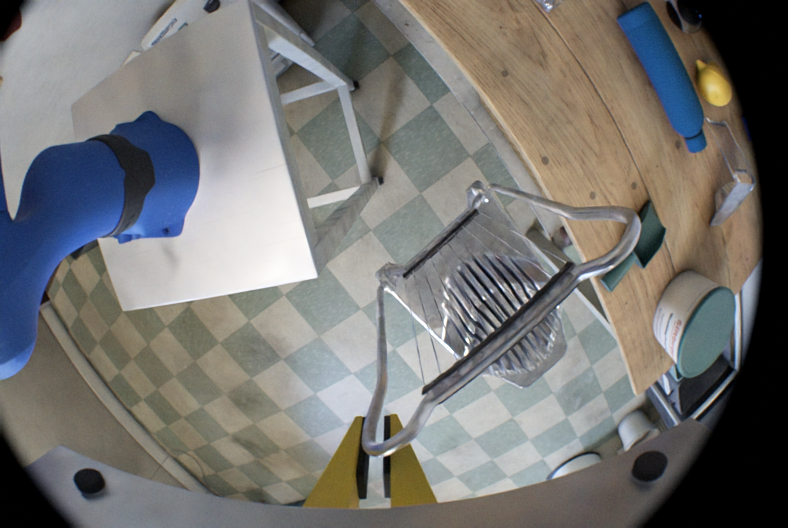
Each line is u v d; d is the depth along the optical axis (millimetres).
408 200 1374
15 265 186
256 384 1700
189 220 489
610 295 461
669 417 994
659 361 472
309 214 504
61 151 261
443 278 196
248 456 1875
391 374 1571
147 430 2007
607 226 439
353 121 1130
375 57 1257
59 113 815
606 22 363
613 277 425
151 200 394
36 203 234
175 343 1722
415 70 1249
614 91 389
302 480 1866
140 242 513
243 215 474
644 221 423
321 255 512
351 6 1215
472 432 1604
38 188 239
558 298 70
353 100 1310
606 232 441
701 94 344
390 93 1285
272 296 1556
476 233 190
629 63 372
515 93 418
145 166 368
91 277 1729
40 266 218
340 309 1524
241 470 1932
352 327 1537
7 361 163
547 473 1634
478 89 429
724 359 794
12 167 759
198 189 475
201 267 504
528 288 171
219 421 1826
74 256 1359
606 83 389
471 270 195
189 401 1826
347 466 77
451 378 77
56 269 1783
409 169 1345
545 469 1626
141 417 1976
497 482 1686
